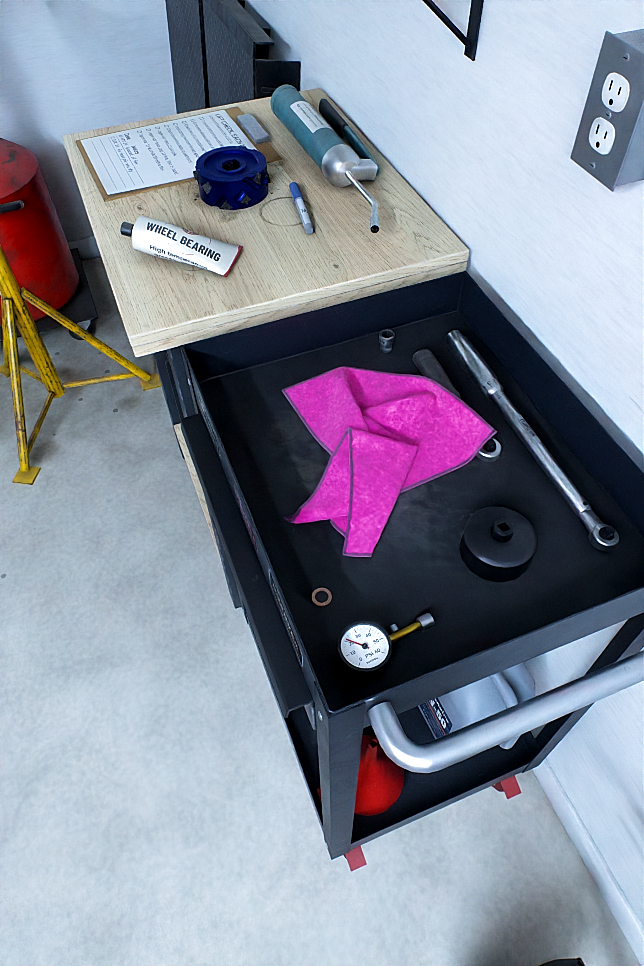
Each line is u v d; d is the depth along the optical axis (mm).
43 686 1531
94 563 1728
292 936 1236
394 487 799
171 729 1468
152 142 1220
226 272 974
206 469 867
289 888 1282
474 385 929
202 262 971
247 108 1309
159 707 1498
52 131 2184
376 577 747
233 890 1282
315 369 953
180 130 1247
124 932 1243
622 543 770
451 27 839
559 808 1332
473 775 1269
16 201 1747
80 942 1234
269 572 698
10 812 1370
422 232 1041
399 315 995
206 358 918
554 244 838
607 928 1237
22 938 1239
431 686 639
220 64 1636
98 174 1151
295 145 1216
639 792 1045
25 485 1886
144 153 1195
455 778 1266
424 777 1268
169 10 1980
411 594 733
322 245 1022
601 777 1147
